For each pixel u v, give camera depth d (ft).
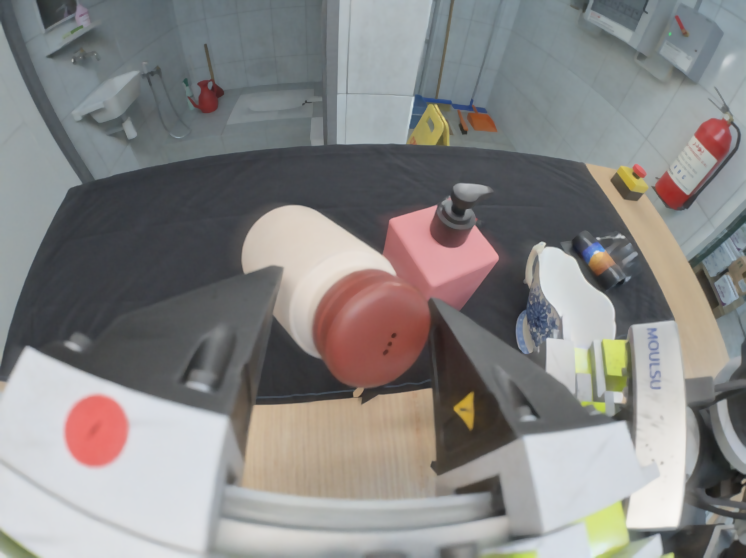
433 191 1.561
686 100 2.174
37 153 1.671
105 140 3.379
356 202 1.469
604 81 3.607
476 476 0.193
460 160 1.741
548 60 4.857
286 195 1.463
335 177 1.557
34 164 1.662
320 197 1.470
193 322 0.189
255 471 0.830
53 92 1.996
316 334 0.295
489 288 1.268
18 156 1.419
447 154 1.752
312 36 5.823
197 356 0.168
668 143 2.728
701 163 2.008
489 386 0.216
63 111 2.295
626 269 1.362
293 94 6.454
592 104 4.066
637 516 0.191
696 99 2.001
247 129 5.545
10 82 1.012
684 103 2.227
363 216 1.423
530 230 1.483
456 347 0.276
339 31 1.870
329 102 2.428
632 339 0.332
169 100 4.945
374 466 0.877
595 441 0.170
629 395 0.304
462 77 7.115
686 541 0.432
